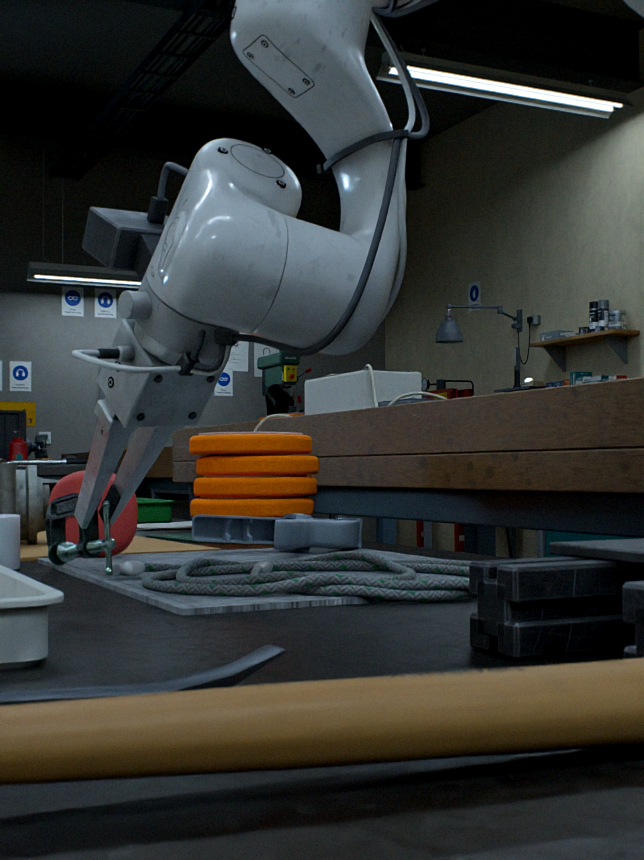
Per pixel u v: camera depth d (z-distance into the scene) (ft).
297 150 26.912
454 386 26.891
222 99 24.976
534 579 1.607
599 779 0.985
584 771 1.012
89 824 0.871
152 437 2.733
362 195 2.288
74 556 3.055
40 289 26.030
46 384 26.015
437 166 27.692
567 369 22.966
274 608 2.195
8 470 3.885
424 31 18.986
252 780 0.991
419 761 1.051
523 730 1.005
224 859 0.791
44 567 3.200
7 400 25.608
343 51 2.158
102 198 26.763
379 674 1.496
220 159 2.269
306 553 3.469
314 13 2.133
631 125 21.269
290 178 2.346
